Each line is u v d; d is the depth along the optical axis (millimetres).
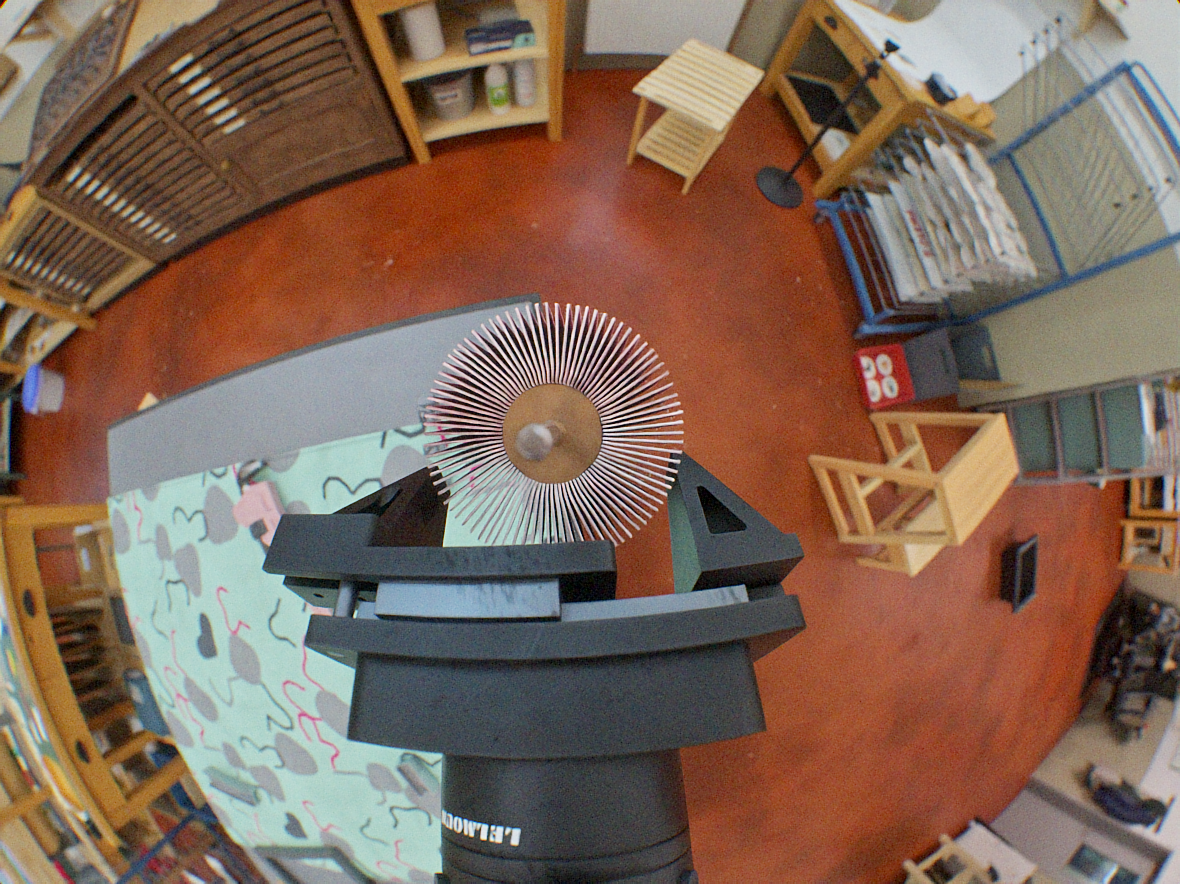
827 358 1411
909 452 1192
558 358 115
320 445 386
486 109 1227
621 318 1351
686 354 1361
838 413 1399
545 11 945
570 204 1367
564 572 75
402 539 97
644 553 1305
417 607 72
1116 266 468
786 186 1409
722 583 109
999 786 1402
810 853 1265
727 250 1405
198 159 761
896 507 1400
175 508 359
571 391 117
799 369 1396
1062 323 809
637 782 57
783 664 1319
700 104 997
